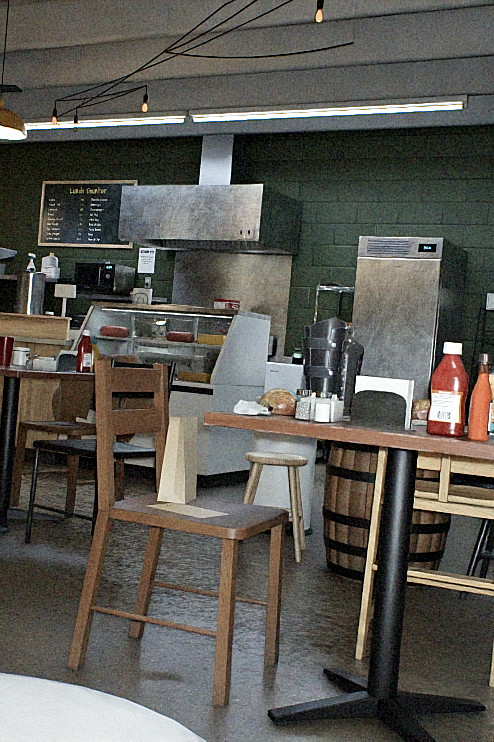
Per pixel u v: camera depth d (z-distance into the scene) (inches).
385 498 92.74
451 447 76.17
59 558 150.72
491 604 145.21
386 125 318.21
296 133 353.64
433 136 329.24
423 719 94.15
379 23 250.44
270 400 90.84
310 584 147.82
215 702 93.05
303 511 191.14
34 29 263.77
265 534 187.31
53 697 19.55
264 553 168.63
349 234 342.66
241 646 112.76
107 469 98.69
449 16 241.71
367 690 93.35
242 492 243.94
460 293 319.30
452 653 117.55
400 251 301.65
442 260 297.67
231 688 98.12
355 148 342.57
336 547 153.82
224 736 85.55
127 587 136.04
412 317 299.04
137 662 103.72
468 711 95.92
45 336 269.97
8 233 417.38
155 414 110.44
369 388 83.79
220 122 347.45
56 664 100.84
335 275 344.71
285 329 353.36
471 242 321.94
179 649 109.55
